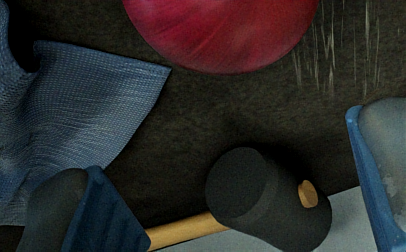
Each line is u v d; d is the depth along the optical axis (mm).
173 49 160
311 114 333
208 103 305
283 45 176
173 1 150
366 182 68
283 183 329
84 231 71
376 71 307
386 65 303
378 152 69
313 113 333
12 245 433
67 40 244
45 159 320
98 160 327
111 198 82
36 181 325
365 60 296
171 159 351
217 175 339
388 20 271
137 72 267
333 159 390
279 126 339
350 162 398
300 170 395
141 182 371
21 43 240
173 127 319
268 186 317
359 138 73
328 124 347
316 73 298
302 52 281
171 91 290
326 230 379
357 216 445
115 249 79
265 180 318
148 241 91
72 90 273
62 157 325
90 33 243
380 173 66
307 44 276
